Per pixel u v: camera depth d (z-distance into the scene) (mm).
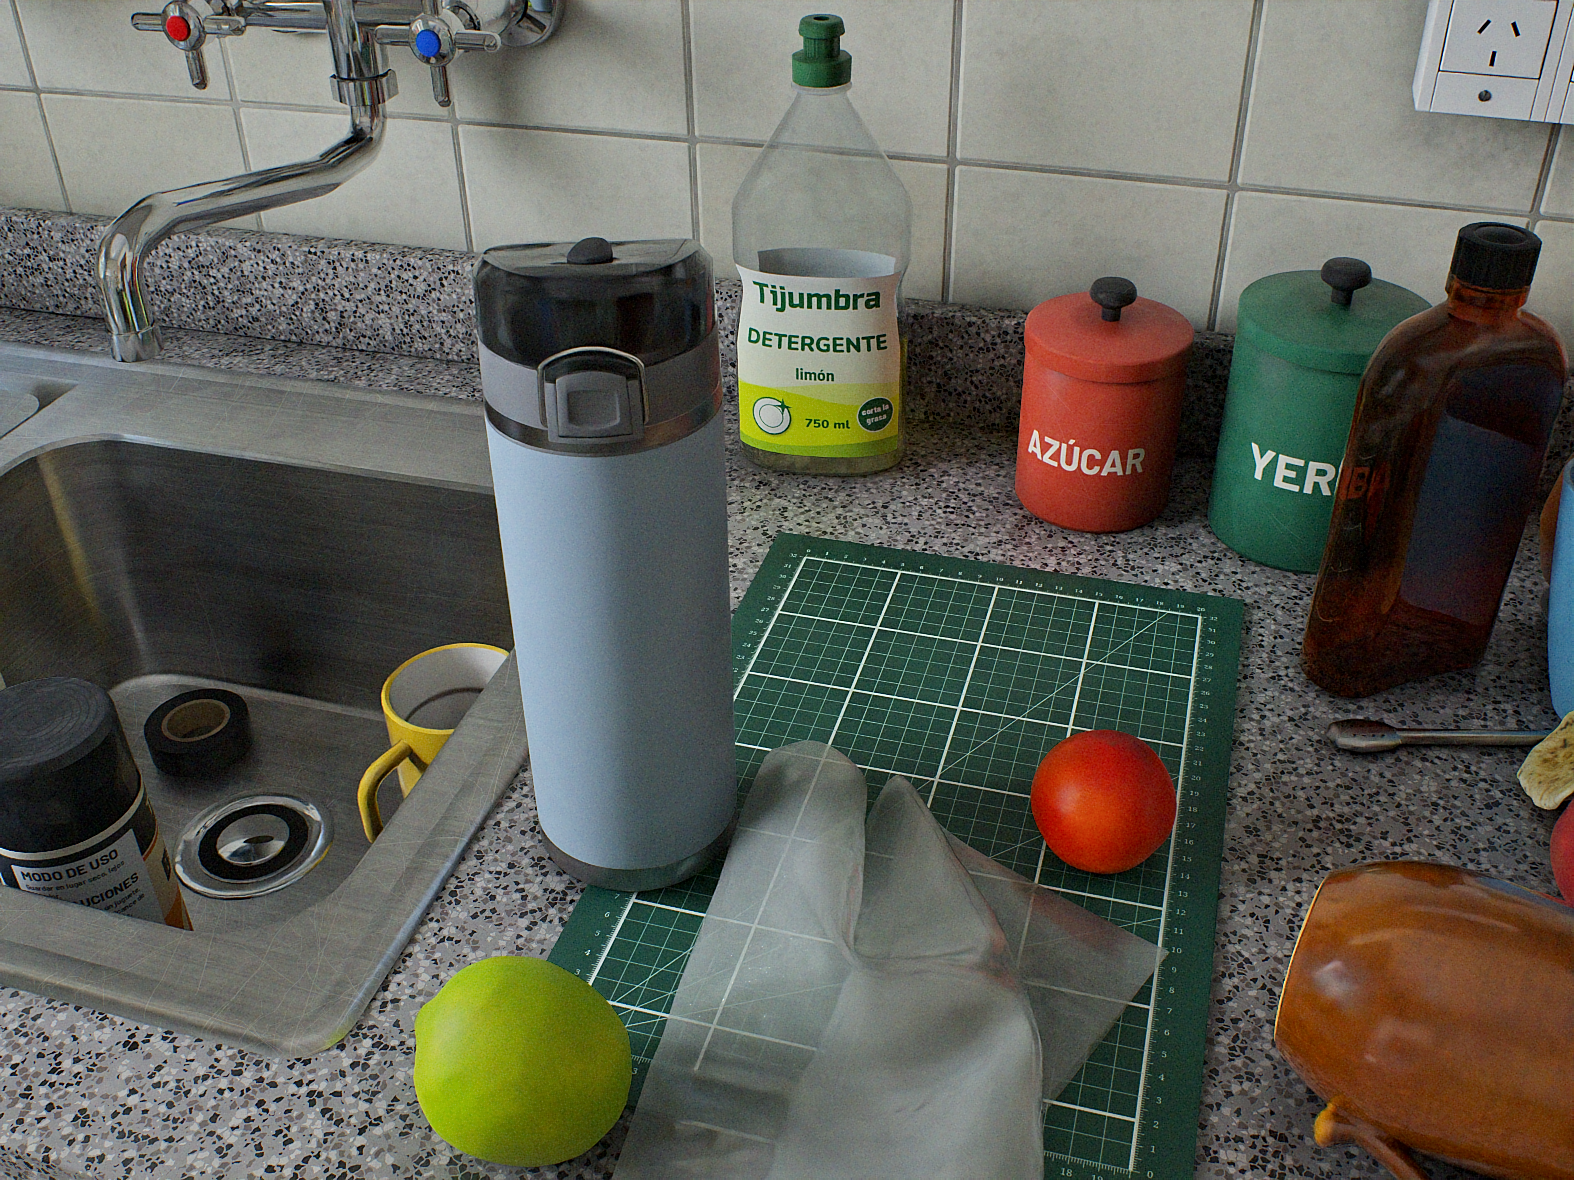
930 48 821
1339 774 660
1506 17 699
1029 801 646
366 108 867
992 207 860
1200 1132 514
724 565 546
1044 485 816
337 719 967
